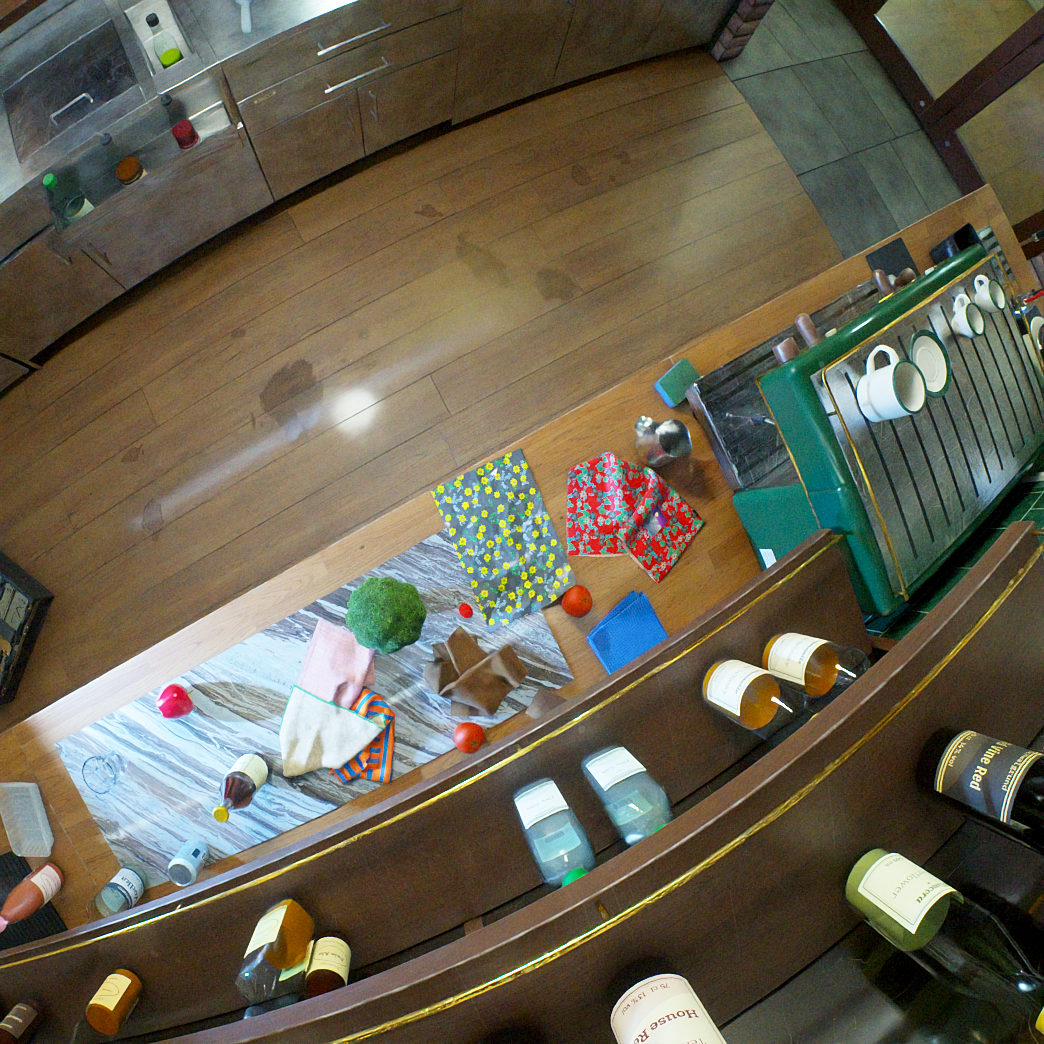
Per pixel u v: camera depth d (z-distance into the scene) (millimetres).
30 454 2133
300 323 2149
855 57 2211
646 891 413
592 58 1999
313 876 806
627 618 1205
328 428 2135
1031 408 788
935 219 1254
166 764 1204
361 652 1204
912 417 786
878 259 1241
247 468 2130
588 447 1229
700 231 2164
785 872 413
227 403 2139
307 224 2162
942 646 419
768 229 2166
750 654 817
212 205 1859
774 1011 386
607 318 2150
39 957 764
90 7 1275
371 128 1895
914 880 333
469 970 411
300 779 1203
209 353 2145
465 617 1196
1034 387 789
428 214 2164
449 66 1737
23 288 1644
